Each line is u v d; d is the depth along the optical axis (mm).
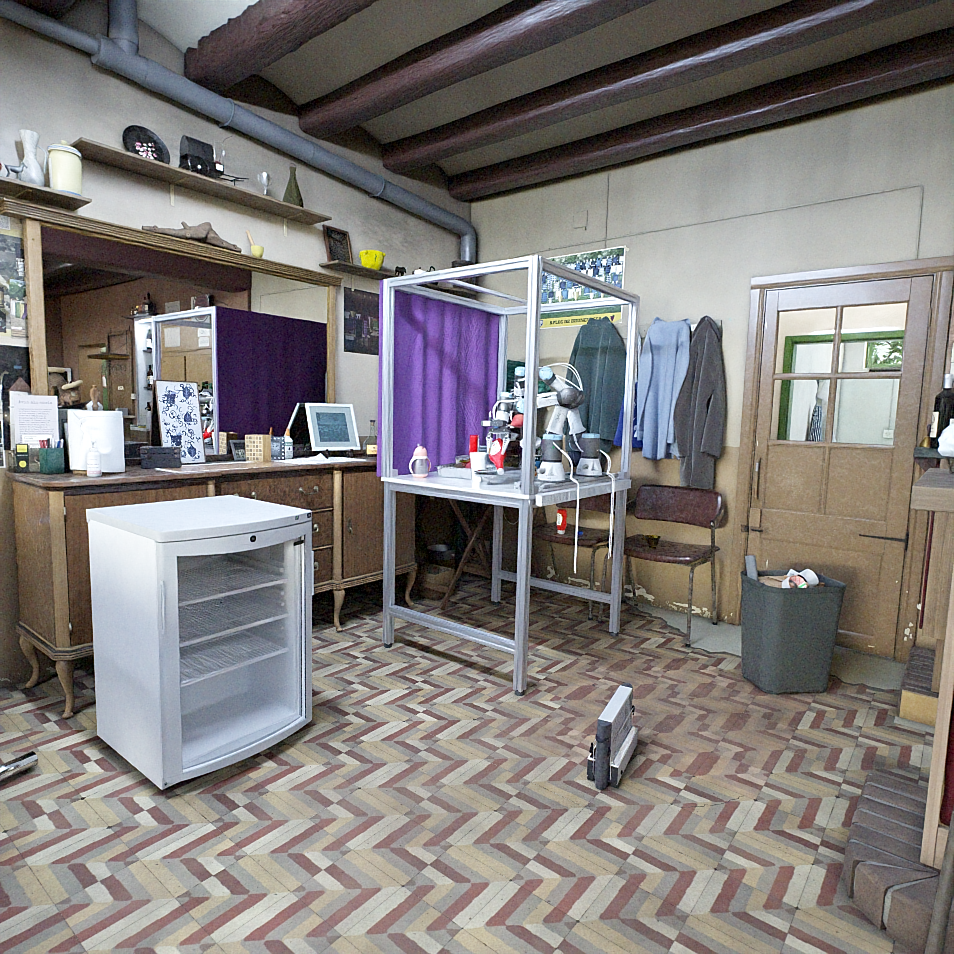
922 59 2723
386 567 3142
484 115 3464
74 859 1657
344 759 2160
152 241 2844
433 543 4703
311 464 3170
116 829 1777
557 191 4222
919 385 3032
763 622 2737
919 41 2721
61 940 1408
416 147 3792
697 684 2833
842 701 2699
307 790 1980
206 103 2960
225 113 3038
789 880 1646
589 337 4018
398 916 1498
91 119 2699
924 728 2478
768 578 2862
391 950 1403
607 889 1599
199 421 3091
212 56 2815
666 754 2243
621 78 2947
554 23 2466
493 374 3785
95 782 1994
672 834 1815
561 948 1419
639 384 3805
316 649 3131
